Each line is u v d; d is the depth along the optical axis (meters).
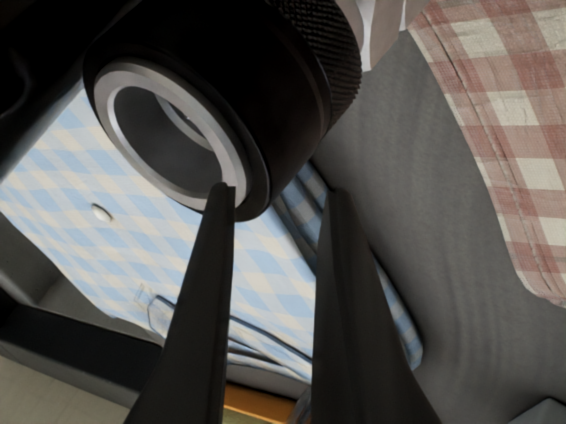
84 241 0.371
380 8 0.147
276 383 0.494
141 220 0.322
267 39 0.126
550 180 0.221
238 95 0.122
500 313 0.294
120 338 0.799
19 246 0.901
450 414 0.393
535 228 0.241
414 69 0.218
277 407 0.499
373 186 0.273
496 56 0.196
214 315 0.096
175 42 0.122
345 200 0.110
